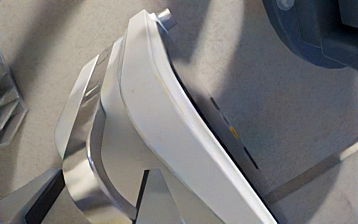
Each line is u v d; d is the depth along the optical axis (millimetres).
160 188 84
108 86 100
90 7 168
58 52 173
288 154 259
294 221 309
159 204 74
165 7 180
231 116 225
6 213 65
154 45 96
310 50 202
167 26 165
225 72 209
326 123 258
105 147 96
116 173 102
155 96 70
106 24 175
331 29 172
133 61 86
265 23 202
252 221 92
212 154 76
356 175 314
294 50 206
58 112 189
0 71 161
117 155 99
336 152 305
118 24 177
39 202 78
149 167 103
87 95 108
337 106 254
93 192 68
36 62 172
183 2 182
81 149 74
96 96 100
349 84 249
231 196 84
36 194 80
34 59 170
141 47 93
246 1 192
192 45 195
